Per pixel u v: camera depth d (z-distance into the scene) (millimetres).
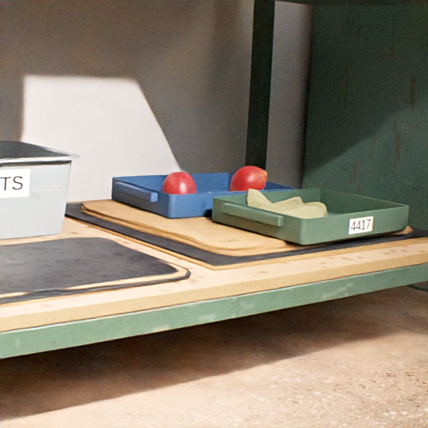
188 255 1500
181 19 2173
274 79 2385
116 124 2123
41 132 2013
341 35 2279
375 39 2184
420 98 2083
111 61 2082
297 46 2412
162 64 2166
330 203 1902
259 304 1400
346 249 1615
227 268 1441
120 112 2123
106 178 2136
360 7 2215
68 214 1821
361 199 1832
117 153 2141
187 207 1762
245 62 2315
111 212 1800
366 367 1578
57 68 2004
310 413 1362
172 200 1744
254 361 1597
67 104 2037
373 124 2217
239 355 1627
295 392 1450
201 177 2069
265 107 2263
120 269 1367
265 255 1522
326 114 2352
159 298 1285
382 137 2195
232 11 2259
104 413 1339
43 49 1975
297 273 1441
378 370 1563
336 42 2297
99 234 1677
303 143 2492
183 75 2209
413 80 2096
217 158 2321
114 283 1295
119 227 1710
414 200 2126
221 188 2104
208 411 1362
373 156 2226
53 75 2002
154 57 2149
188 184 1854
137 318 1266
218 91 2282
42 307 1191
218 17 2237
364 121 2241
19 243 1516
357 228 1637
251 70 2260
